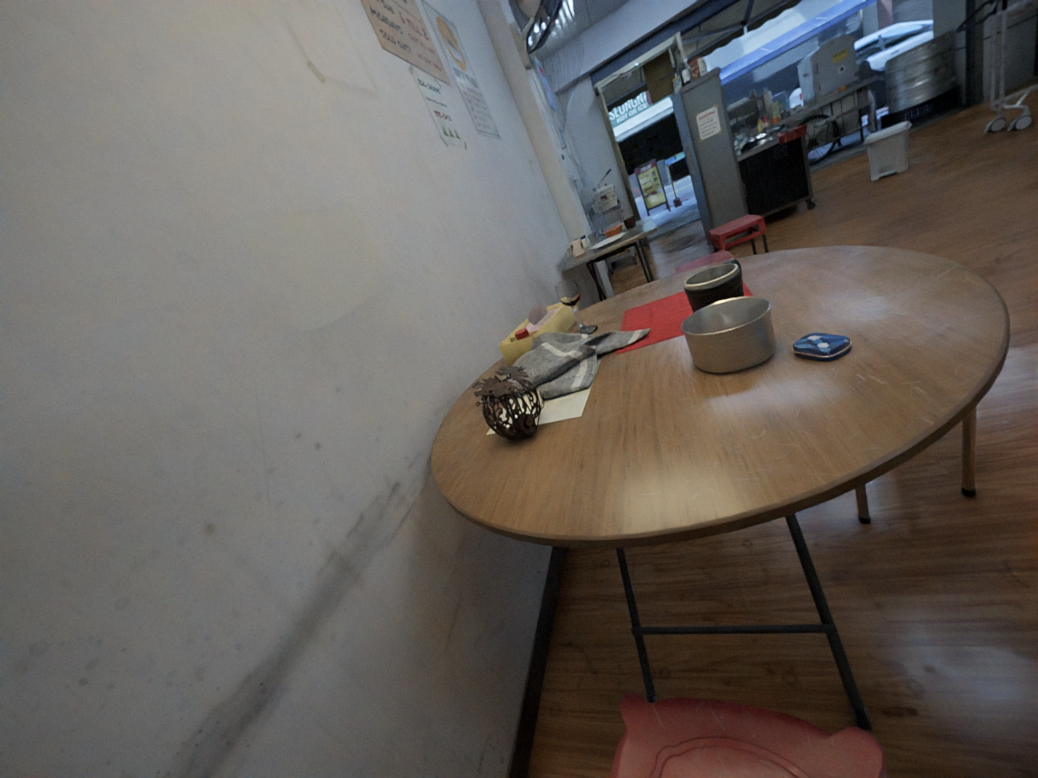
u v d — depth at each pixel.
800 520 1.129
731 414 0.495
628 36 4.838
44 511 0.373
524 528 0.478
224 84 0.683
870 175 3.974
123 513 0.421
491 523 0.516
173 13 0.634
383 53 1.242
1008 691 0.690
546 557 1.284
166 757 0.399
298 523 0.586
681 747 0.465
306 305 0.709
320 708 0.542
